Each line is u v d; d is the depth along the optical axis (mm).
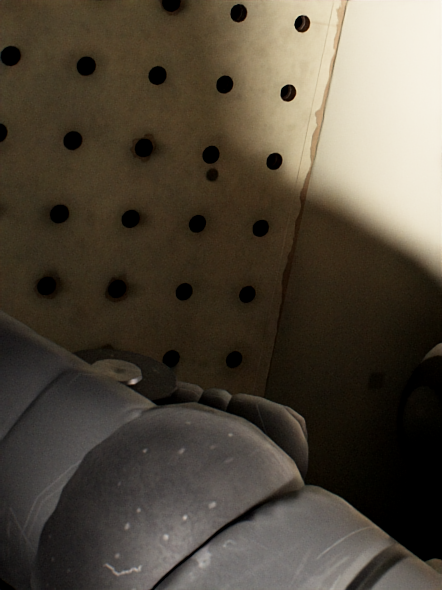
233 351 529
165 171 491
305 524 103
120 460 106
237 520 104
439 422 424
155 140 486
